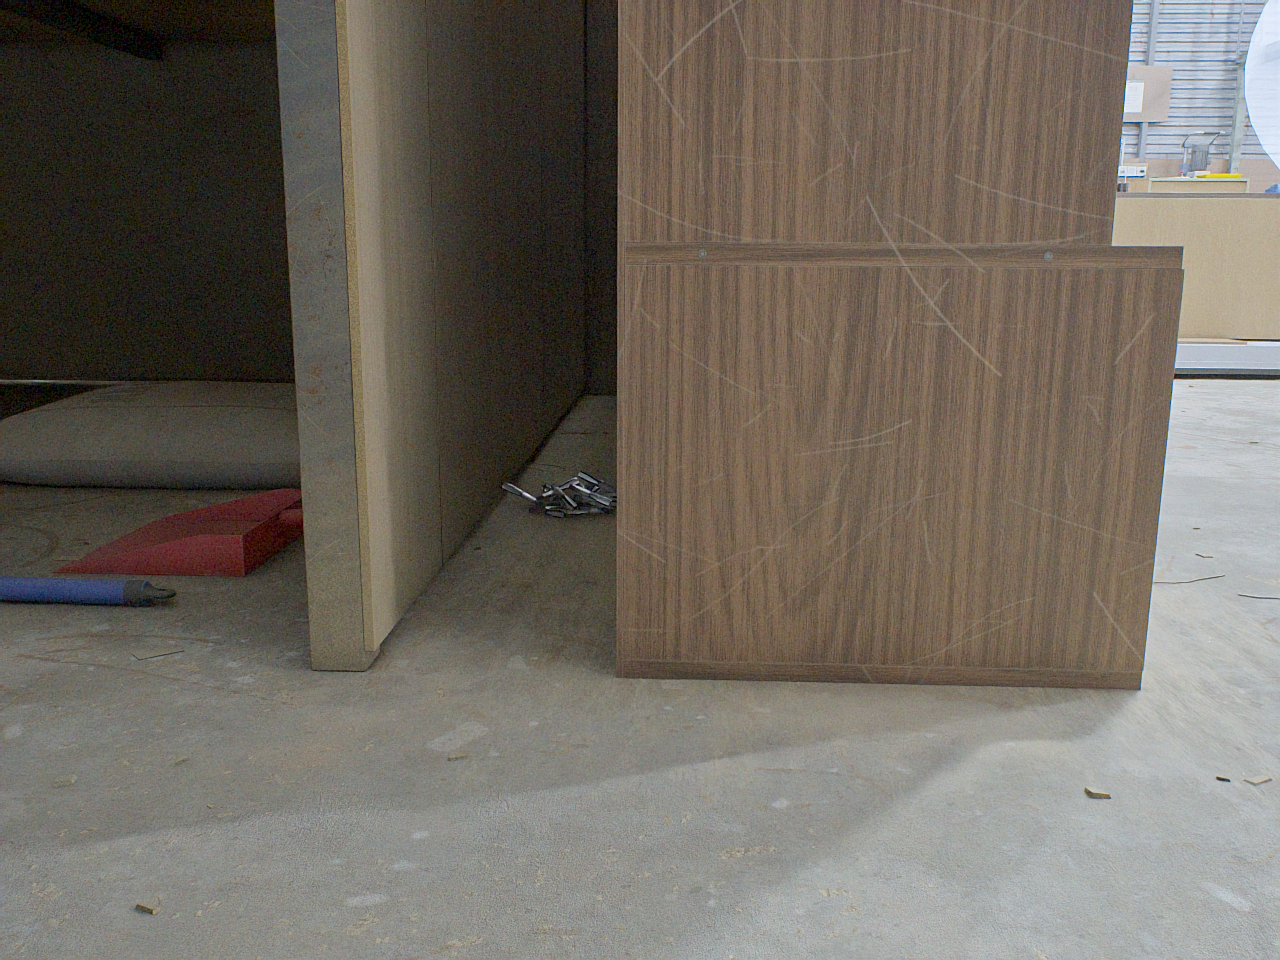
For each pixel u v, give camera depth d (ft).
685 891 2.204
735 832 2.430
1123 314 3.026
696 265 3.050
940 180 2.976
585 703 3.117
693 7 2.916
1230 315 16.257
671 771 2.713
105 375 10.329
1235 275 16.161
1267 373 11.344
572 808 2.529
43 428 5.810
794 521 3.182
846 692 3.209
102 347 10.277
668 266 3.053
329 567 3.271
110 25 8.768
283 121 3.020
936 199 2.987
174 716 3.011
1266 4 32.907
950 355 3.068
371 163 3.207
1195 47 34.623
